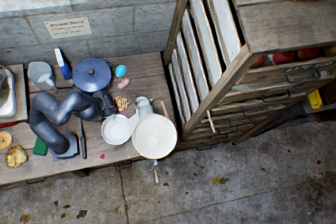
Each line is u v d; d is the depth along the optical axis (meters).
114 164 2.046
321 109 1.844
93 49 1.722
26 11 1.299
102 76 1.631
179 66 1.879
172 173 2.442
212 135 1.957
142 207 2.331
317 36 0.806
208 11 1.310
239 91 1.117
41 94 1.221
